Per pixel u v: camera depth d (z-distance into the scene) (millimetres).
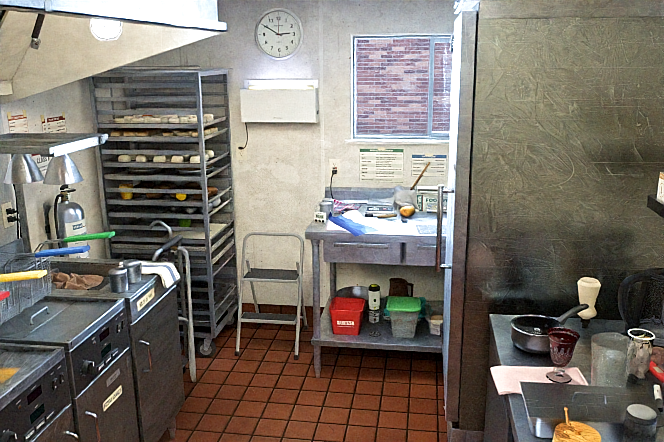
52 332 2145
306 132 4000
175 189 3649
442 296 4140
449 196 2776
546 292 2325
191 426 3175
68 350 2038
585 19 2072
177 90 4057
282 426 3168
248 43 3912
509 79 2155
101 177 3673
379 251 3375
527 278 2322
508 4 2096
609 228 2231
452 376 2472
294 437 3076
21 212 2903
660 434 1552
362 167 4001
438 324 3591
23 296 2456
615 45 2078
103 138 2731
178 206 3793
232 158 4118
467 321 2400
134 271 2596
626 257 2248
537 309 2346
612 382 1801
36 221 3214
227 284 4178
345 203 4014
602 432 1511
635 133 2138
